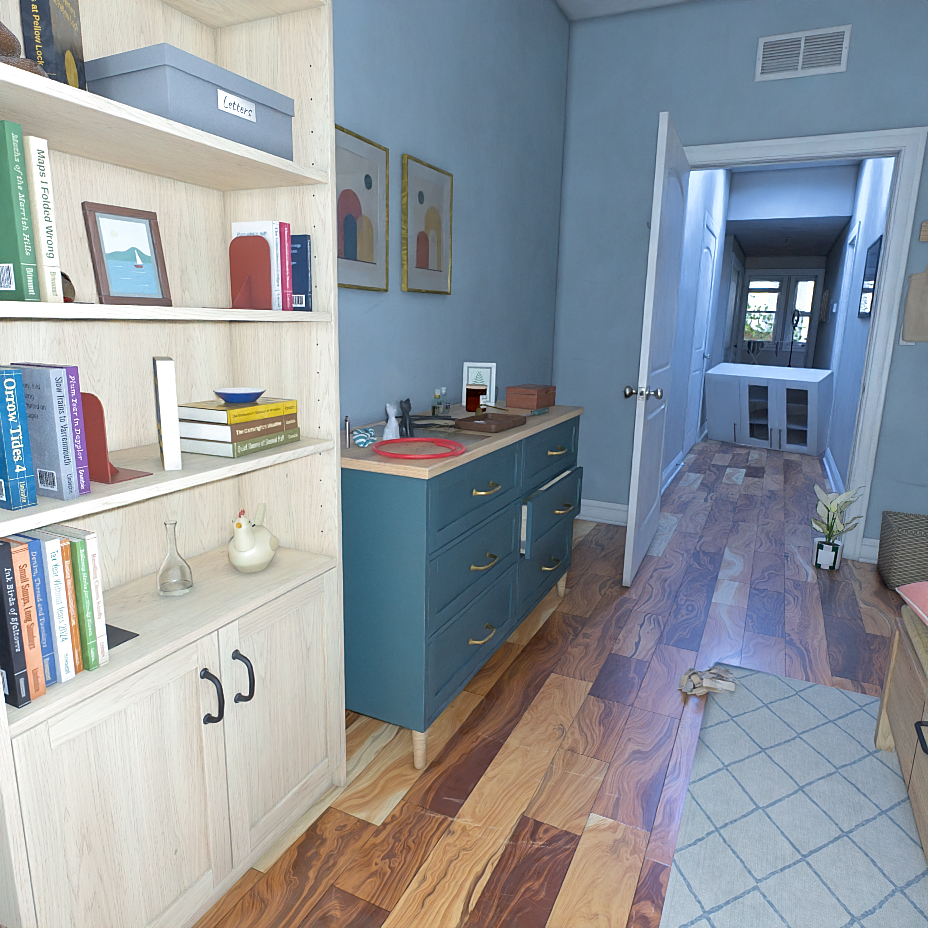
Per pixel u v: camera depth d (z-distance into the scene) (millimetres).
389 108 2173
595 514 4098
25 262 901
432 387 2664
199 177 1375
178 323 1460
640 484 3022
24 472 937
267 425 1392
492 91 2859
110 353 1320
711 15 3357
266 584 1418
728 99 3393
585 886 1438
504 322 3275
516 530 2237
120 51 1268
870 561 3477
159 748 1167
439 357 2690
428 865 1483
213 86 1165
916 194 3118
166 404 1164
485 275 3007
